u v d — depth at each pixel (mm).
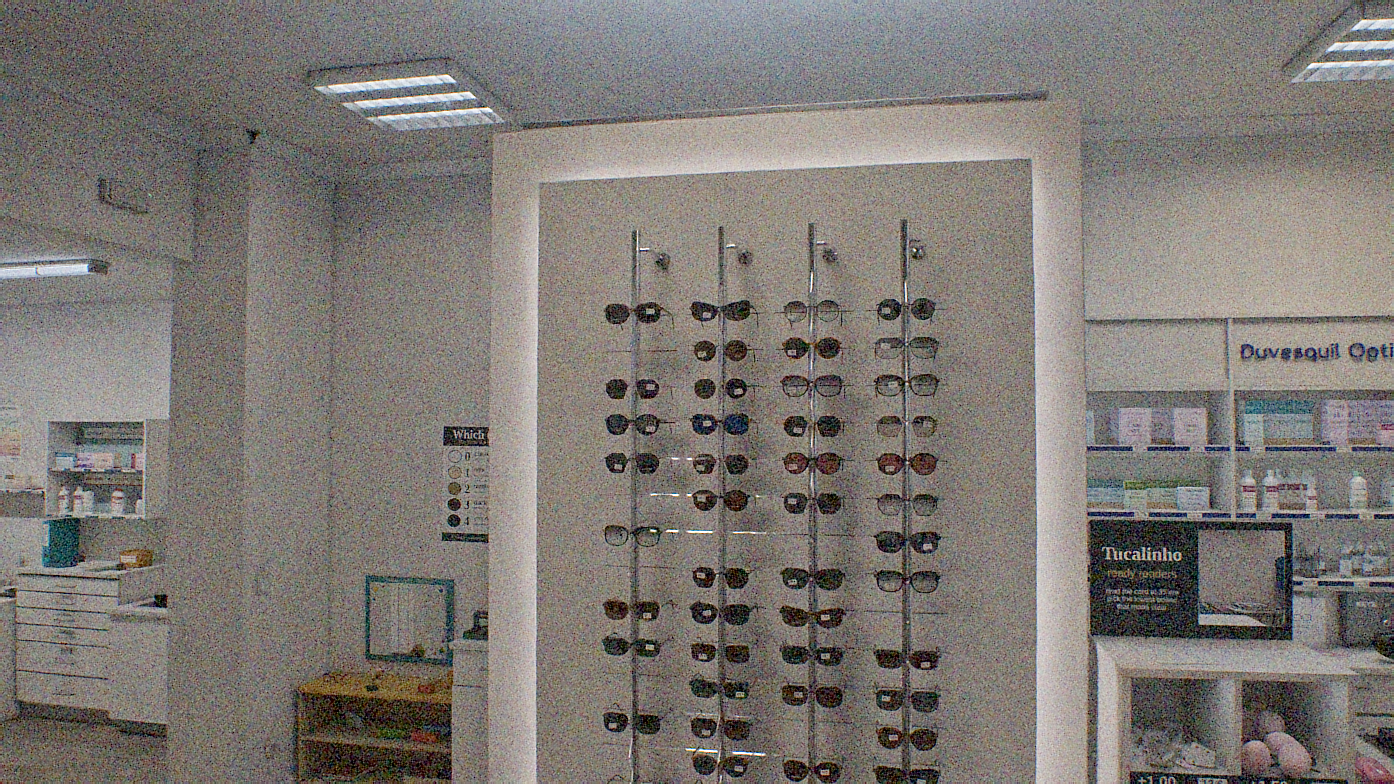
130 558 5796
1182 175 4174
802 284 2153
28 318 6287
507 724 2352
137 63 3482
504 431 2379
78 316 6202
